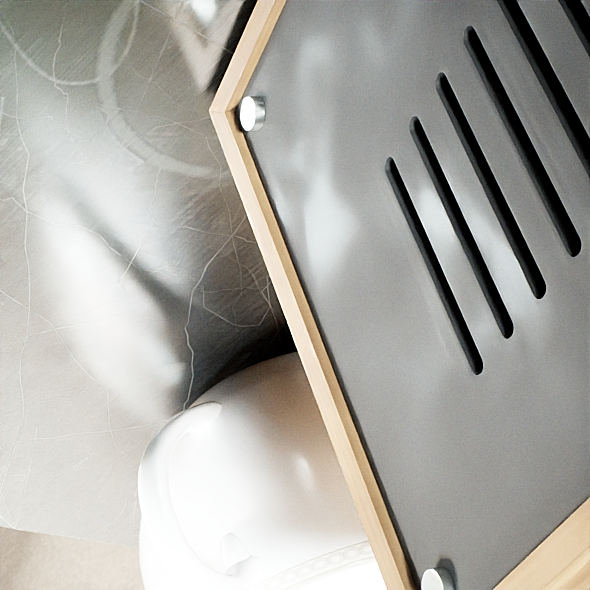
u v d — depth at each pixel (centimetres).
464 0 20.3
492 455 20.5
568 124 18.6
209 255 32.3
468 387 20.9
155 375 36.2
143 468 31.4
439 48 21.0
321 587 41.0
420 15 21.3
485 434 20.6
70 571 81.7
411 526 22.6
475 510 21.0
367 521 23.4
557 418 19.1
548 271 19.0
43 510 40.8
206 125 28.5
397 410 22.7
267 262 26.0
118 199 29.7
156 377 36.3
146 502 30.7
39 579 83.4
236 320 35.0
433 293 21.6
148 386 36.5
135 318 33.7
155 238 31.2
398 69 22.0
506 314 20.3
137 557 78.2
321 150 24.3
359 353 23.6
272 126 25.9
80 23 25.2
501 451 20.3
